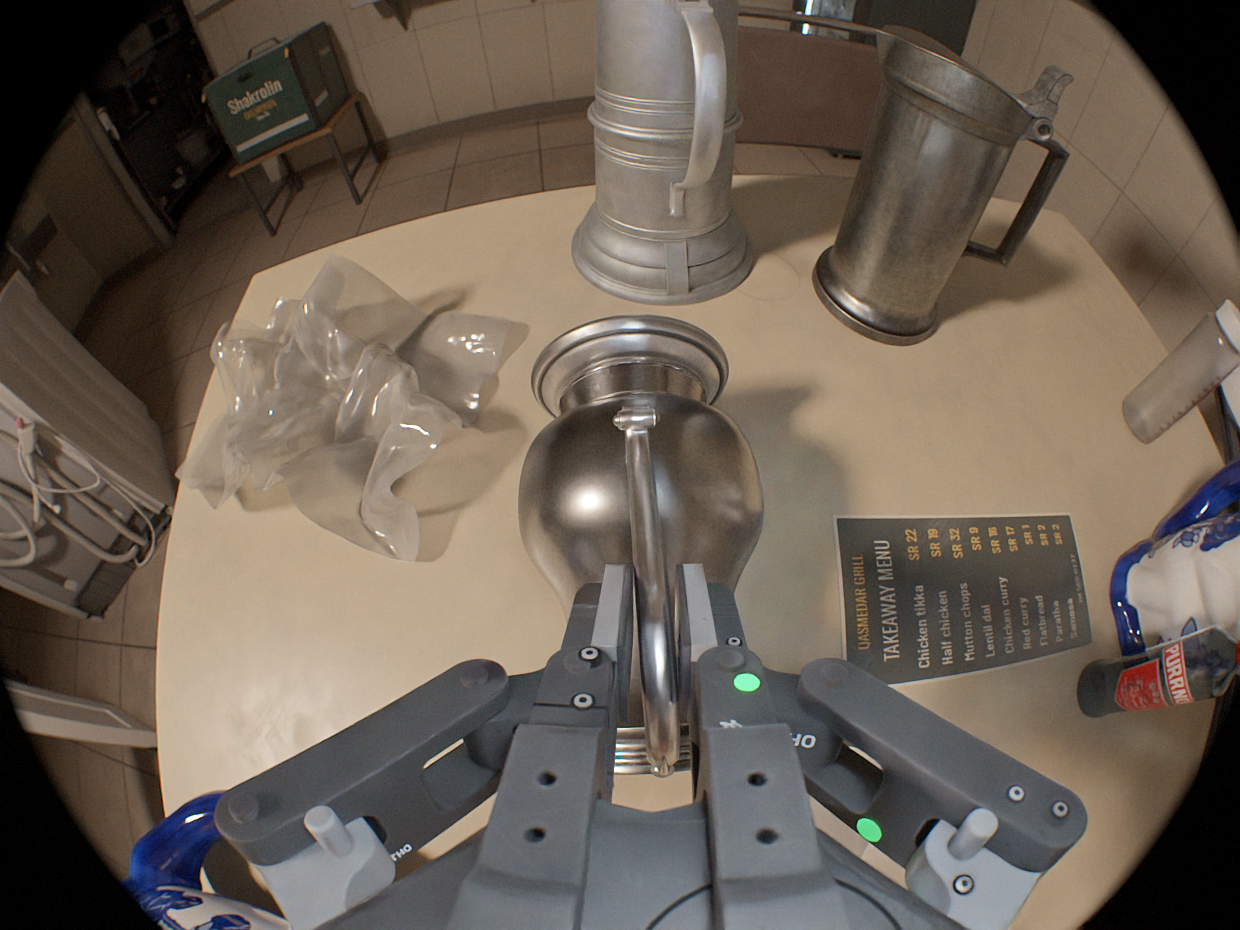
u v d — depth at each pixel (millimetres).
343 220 1721
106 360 1515
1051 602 218
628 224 304
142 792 662
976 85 140
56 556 683
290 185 1950
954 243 236
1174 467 254
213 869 149
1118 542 231
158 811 647
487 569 251
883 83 194
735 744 57
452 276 362
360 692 218
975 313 334
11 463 485
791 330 322
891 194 231
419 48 1533
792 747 55
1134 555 211
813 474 270
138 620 919
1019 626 215
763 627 232
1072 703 186
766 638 229
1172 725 153
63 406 663
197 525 266
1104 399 292
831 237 375
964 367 306
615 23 186
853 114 630
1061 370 306
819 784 70
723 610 106
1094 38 565
